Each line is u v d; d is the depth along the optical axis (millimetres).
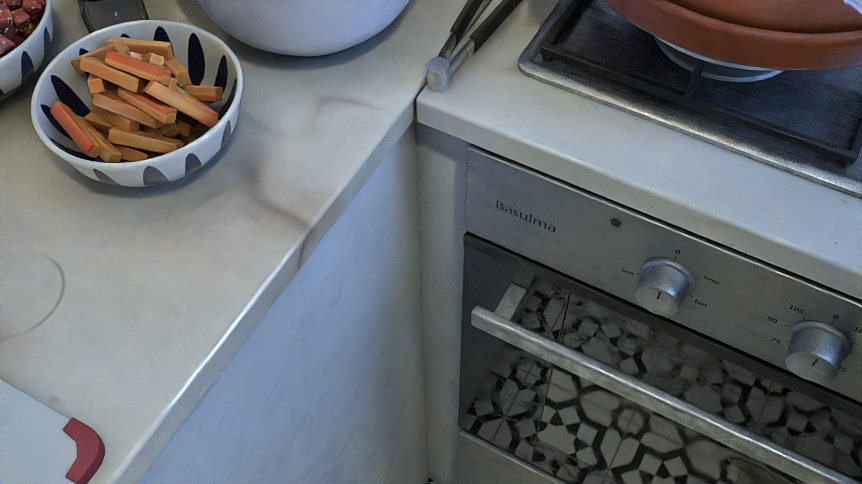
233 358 621
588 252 733
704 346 748
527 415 1040
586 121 681
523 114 686
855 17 556
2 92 664
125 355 566
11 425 528
